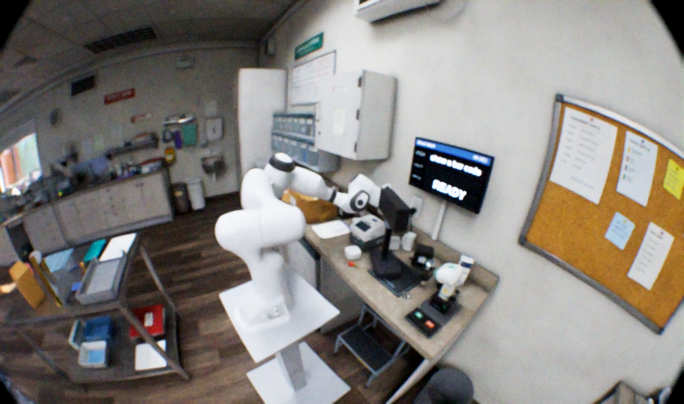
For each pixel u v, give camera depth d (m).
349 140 1.099
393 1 0.696
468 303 0.752
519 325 0.673
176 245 2.349
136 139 2.241
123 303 0.585
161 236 2.476
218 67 2.757
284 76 2.139
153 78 2.166
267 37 2.506
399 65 0.967
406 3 0.686
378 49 1.042
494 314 0.793
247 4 1.569
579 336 0.399
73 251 0.685
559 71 0.366
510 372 0.682
